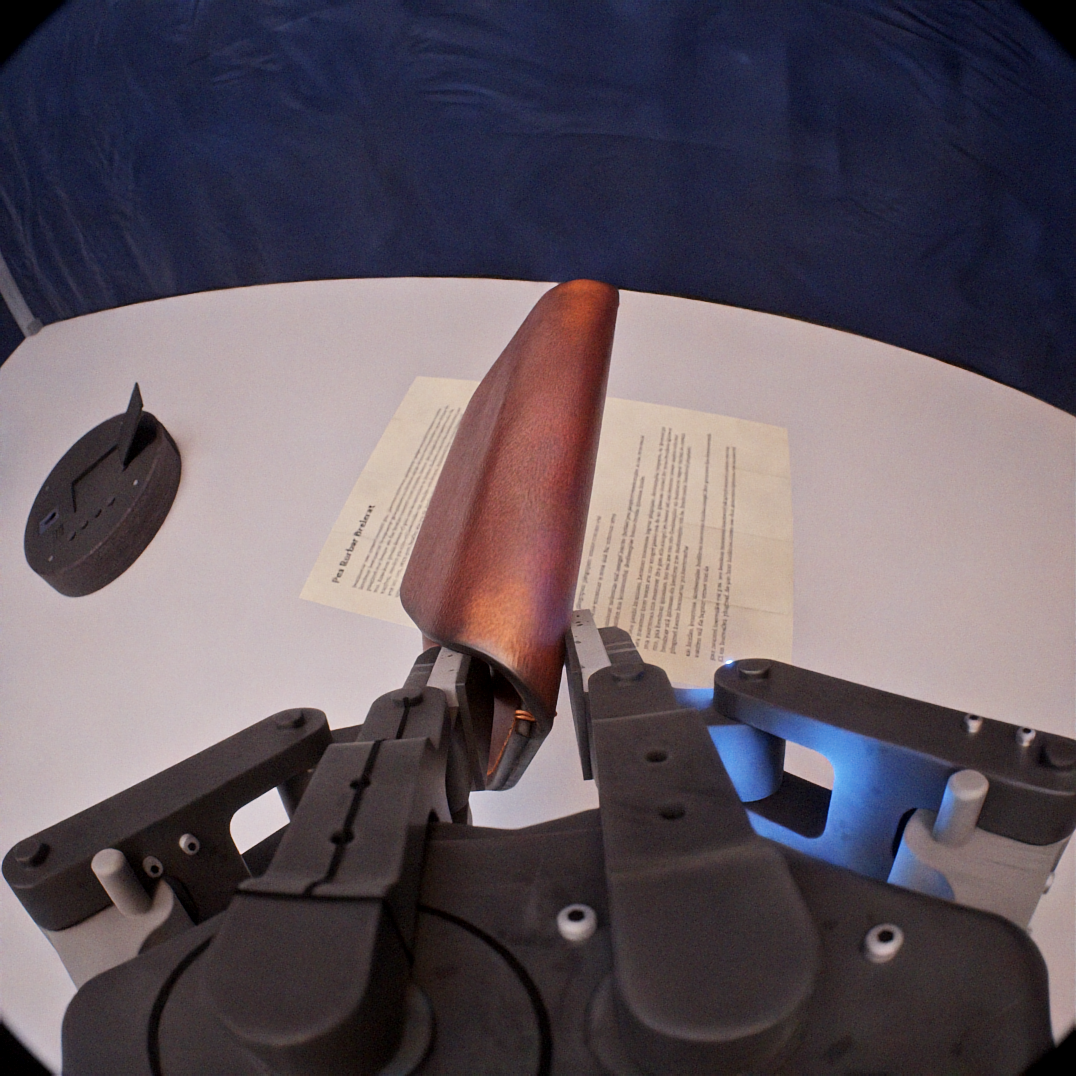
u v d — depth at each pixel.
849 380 0.413
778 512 0.339
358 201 0.461
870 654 0.280
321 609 0.318
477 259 0.510
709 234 0.426
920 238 0.344
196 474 0.392
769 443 0.373
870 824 0.052
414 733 0.070
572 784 0.256
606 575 0.321
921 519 0.330
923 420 0.385
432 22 0.293
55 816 0.230
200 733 0.273
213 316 0.544
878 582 0.305
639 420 0.390
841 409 0.392
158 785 0.055
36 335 0.675
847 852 0.055
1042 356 0.370
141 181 0.435
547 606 0.103
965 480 0.347
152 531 0.355
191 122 0.373
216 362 0.483
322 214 0.483
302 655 0.301
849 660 0.279
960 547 0.314
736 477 0.357
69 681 0.290
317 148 0.411
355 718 0.279
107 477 0.359
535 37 0.295
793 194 0.364
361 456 0.386
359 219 0.480
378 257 0.518
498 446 0.129
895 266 0.379
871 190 0.332
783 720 0.064
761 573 0.315
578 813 0.053
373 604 0.318
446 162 0.418
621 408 0.398
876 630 0.288
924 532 0.323
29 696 0.280
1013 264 0.316
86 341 0.588
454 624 0.102
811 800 0.069
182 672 0.295
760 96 0.298
